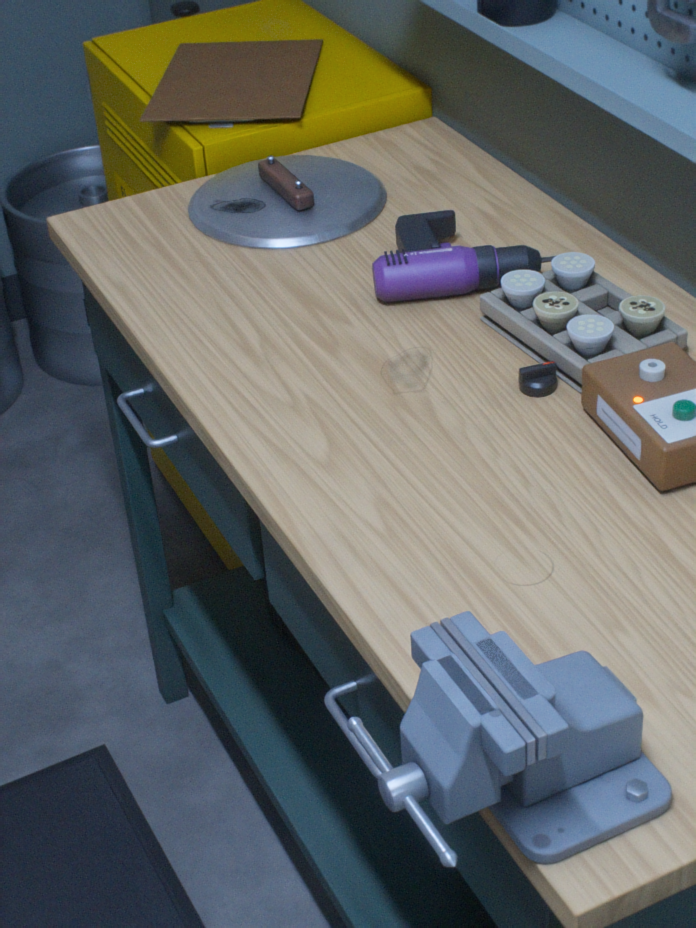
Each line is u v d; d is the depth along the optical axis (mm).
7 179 3321
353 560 1439
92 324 2088
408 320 1790
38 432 3231
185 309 1843
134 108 2334
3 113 3351
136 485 2289
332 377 1700
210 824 2333
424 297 1815
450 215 1903
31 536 2942
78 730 2512
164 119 2175
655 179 1797
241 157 2167
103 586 2807
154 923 2180
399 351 1735
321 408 1651
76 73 3378
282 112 2169
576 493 1502
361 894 1963
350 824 2058
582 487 1509
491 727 1083
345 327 1786
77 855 2288
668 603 1363
